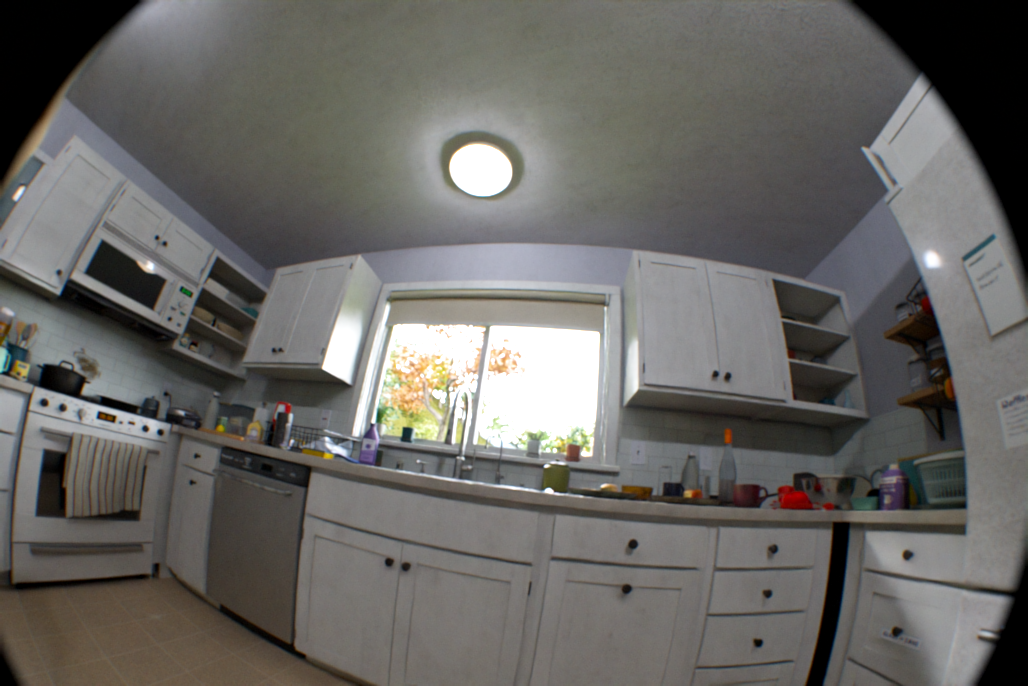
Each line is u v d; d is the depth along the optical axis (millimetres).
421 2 604
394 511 1046
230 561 1114
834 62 420
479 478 1642
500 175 1360
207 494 1216
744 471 1412
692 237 1580
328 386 1933
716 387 1229
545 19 654
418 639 939
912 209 360
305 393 1956
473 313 1884
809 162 857
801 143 795
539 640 875
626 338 1622
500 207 1660
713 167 1102
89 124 611
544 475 1436
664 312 1351
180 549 1194
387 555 1015
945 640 262
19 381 503
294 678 910
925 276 373
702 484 1442
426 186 1541
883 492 604
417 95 1002
